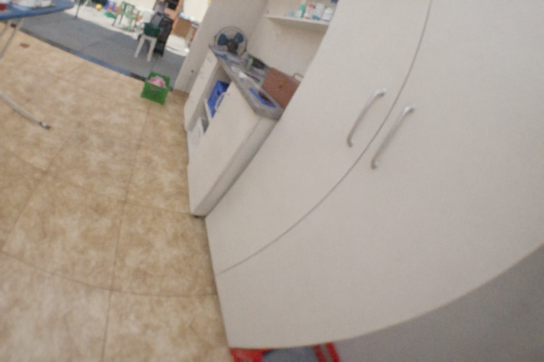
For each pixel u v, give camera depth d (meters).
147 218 0.832
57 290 0.254
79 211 0.661
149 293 0.427
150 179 1.114
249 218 0.598
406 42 0.301
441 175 0.139
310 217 0.383
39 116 1.039
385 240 0.174
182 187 1.167
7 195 0.451
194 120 1.648
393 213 0.195
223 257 0.590
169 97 2.399
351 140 0.372
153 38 3.209
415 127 0.233
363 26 0.449
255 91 0.838
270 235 0.466
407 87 0.279
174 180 1.199
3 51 0.547
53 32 2.460
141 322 0.283
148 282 0.481
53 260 0.356
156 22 3.732
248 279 0.411
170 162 1.354
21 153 0.707
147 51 3.711
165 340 0.237
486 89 0.099
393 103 0.306
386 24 0.369
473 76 0.126
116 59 2.735
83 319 0.206
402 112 0.253
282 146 0.625
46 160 0.797
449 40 0.185
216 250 0.657
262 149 0.725
